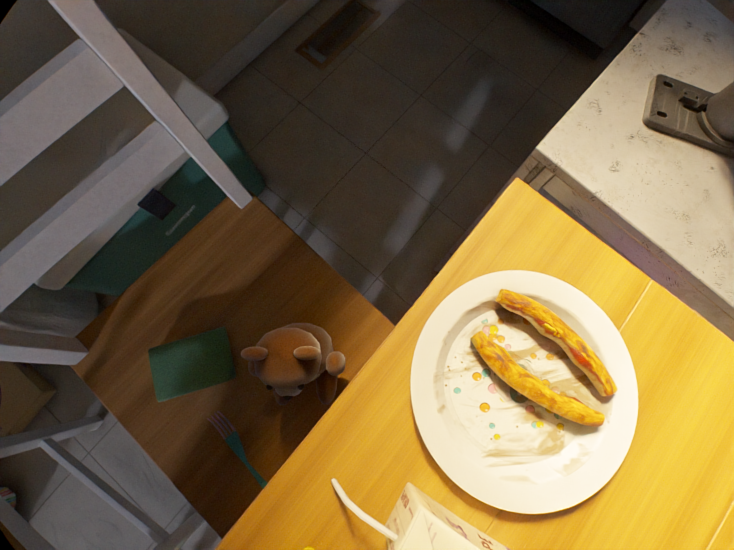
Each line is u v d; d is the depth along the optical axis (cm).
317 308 57.5
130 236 75.6
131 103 72.6
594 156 40.5
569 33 121.5
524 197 30.6
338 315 57.4
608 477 24.6
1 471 91.1
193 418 53.4
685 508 25.6
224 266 58.6
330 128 115.7
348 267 105.8
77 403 95.5
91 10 29.0
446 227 109.3
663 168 40.4
